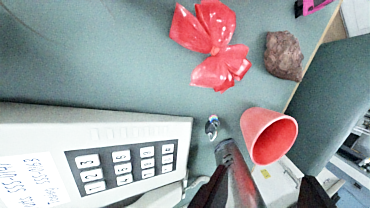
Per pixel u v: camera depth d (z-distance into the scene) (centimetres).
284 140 20.0
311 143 23.5
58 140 8.4
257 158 17.2
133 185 13.5
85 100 10.7
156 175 14.8
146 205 14.2
